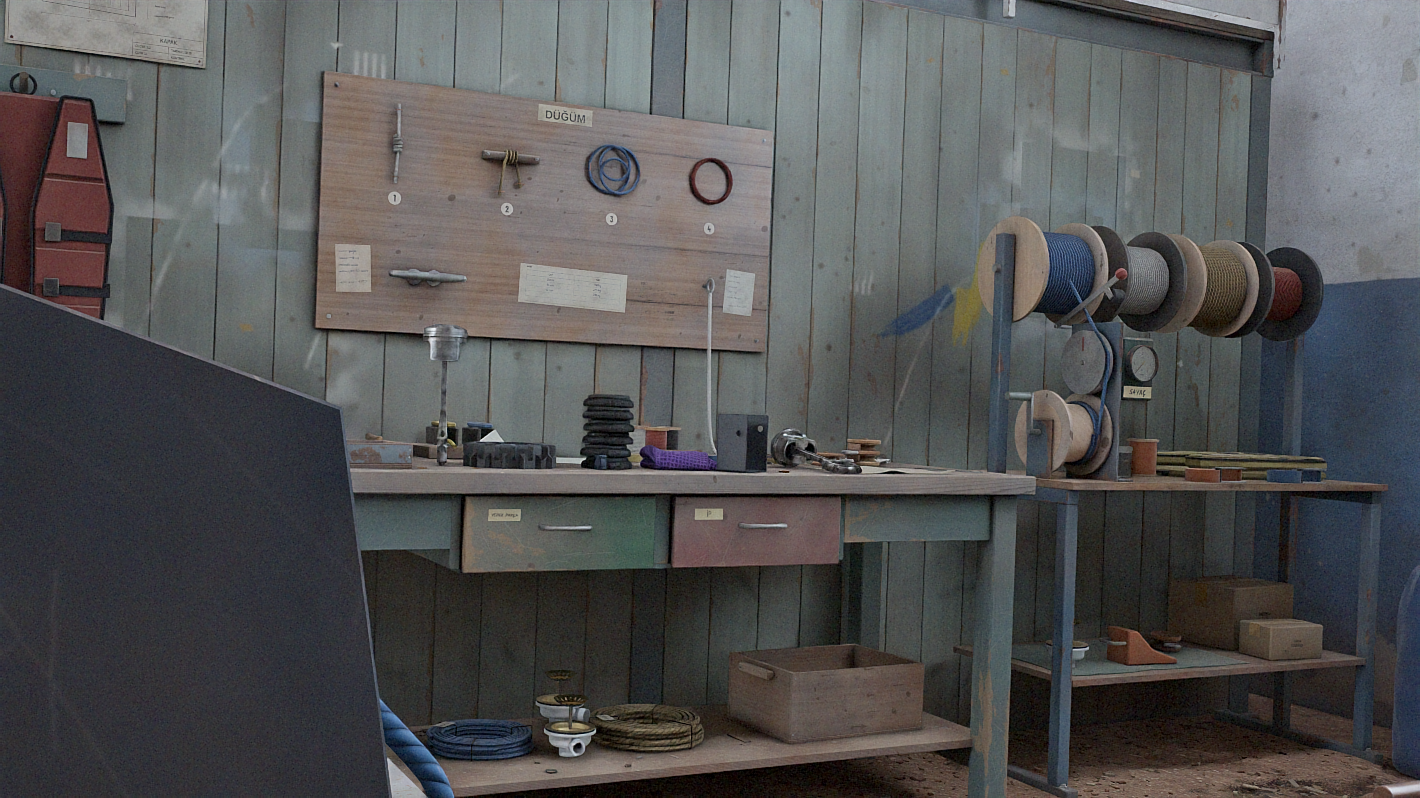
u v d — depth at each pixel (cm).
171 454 37.8
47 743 36.6
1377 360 481.3
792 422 402.6
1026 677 442.6
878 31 413.3
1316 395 503.1
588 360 374.2
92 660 37.0
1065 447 375.0
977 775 349.2
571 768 310.2
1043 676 381.2
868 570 399.1
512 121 361.3
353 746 40.1
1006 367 396.6
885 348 416.4
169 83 326.1
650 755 323.9
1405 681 407.7
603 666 377.8
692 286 385.3
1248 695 520.8
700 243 386.1
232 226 332.9
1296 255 443.2
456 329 300.9
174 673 37.9
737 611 395.9
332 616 39.8
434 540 284.6
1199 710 476.3
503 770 306.5
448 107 353.7
